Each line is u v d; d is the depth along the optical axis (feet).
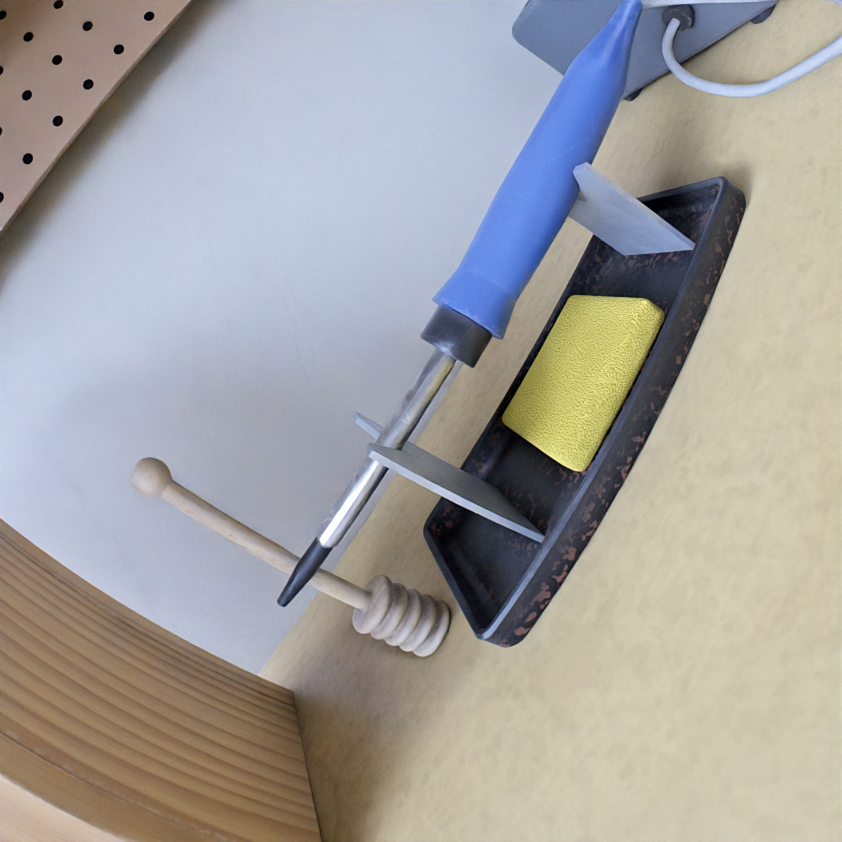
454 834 0.215
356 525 0.810
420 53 1.076
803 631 0.177
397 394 0.890
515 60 1.122
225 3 1.014
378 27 1.071
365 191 0.976
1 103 0.790
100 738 0.286
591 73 0.564
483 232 0.519
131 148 0.901
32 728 0.250
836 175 0.375
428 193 1.001
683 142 0.675
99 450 0.751
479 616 0.372
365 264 0.940
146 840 0.197
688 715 0.189
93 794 0.218
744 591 0.227
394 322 0.924
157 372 0.812
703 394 0.378
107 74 0.848
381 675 0.444
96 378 0.784
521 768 0.236
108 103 0.911
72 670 0.355
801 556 0.212
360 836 0.259
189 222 0.891
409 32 1.084
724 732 0.165
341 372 0.880
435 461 0.504
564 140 0.533
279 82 0.995
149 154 0.906
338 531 0.429
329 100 1.007
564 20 0.847
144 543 0.722
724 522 0.277
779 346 0.336
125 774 0.258
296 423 0.840
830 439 0.248
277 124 0.973
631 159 0.802
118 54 0.861
